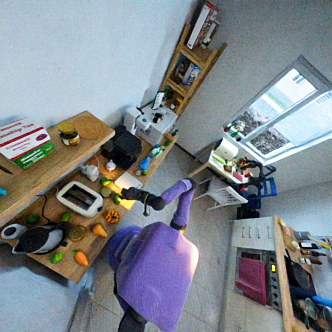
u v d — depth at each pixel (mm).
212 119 2212
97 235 893
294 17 1199
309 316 1225
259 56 1466
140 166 1281
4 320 385
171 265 658
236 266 1894
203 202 2563
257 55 1467
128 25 585
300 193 2306
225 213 2675
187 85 1514
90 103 690
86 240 856
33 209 817
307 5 1131
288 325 1171
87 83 592
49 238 648
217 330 1666
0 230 691
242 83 1699
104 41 533
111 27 521
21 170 452
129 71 805
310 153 1911
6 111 400
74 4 378
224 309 1757
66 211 883
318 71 1425
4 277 538
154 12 672
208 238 2235
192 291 1753
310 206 2066
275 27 1283
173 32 966
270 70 1504
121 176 1150
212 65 1661
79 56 484
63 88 510
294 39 1283
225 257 2203
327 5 1092
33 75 401
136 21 609
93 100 695
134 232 1388
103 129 666
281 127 1918
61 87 500
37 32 349
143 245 687
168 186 2389
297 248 1701
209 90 1927
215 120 2201
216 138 2430
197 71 1399
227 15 1365
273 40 1344
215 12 1130
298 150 1970
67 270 756
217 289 1903
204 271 1945
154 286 589
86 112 682
